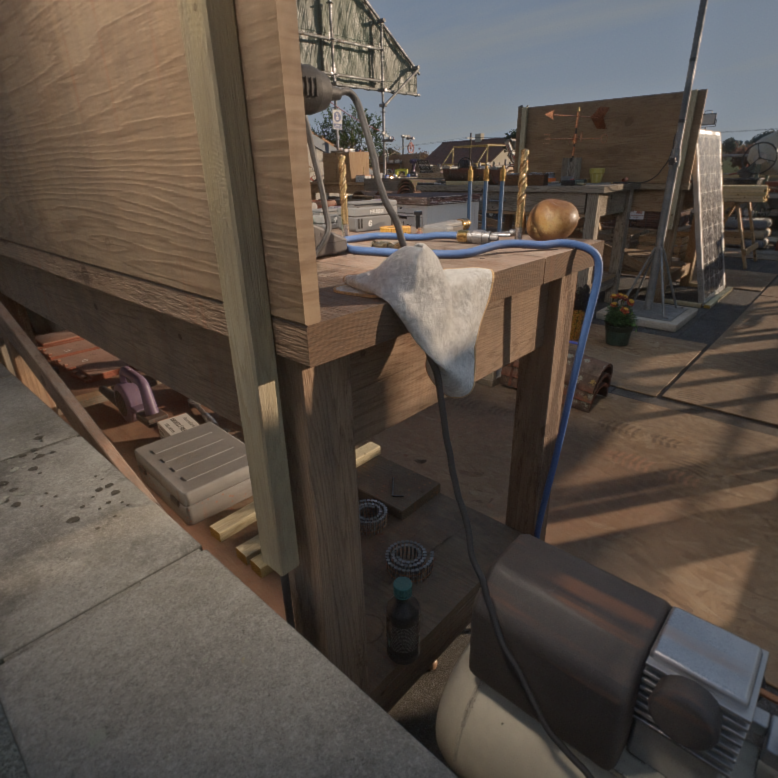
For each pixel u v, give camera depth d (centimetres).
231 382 65.4
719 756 51.3
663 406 218.5
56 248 86.5
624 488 162.4
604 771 60.2
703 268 361.6
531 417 102.0
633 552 135.6
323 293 56.1
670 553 135.0
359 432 62.3
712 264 379.5
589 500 157.0
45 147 75.1
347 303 51.6
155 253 60.5
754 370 251.2
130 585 63.8
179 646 55.1
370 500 118.3
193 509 115.9
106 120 58.6
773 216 766.1
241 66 39.7
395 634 80.5
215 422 159.7
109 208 65.8
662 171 348.8
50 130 71.7
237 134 40.6
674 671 52.3
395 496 121.2
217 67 38.2
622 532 143.1
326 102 50.0
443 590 97.7
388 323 52.5
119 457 103.0
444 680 104.0
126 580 64.3
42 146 75.9
